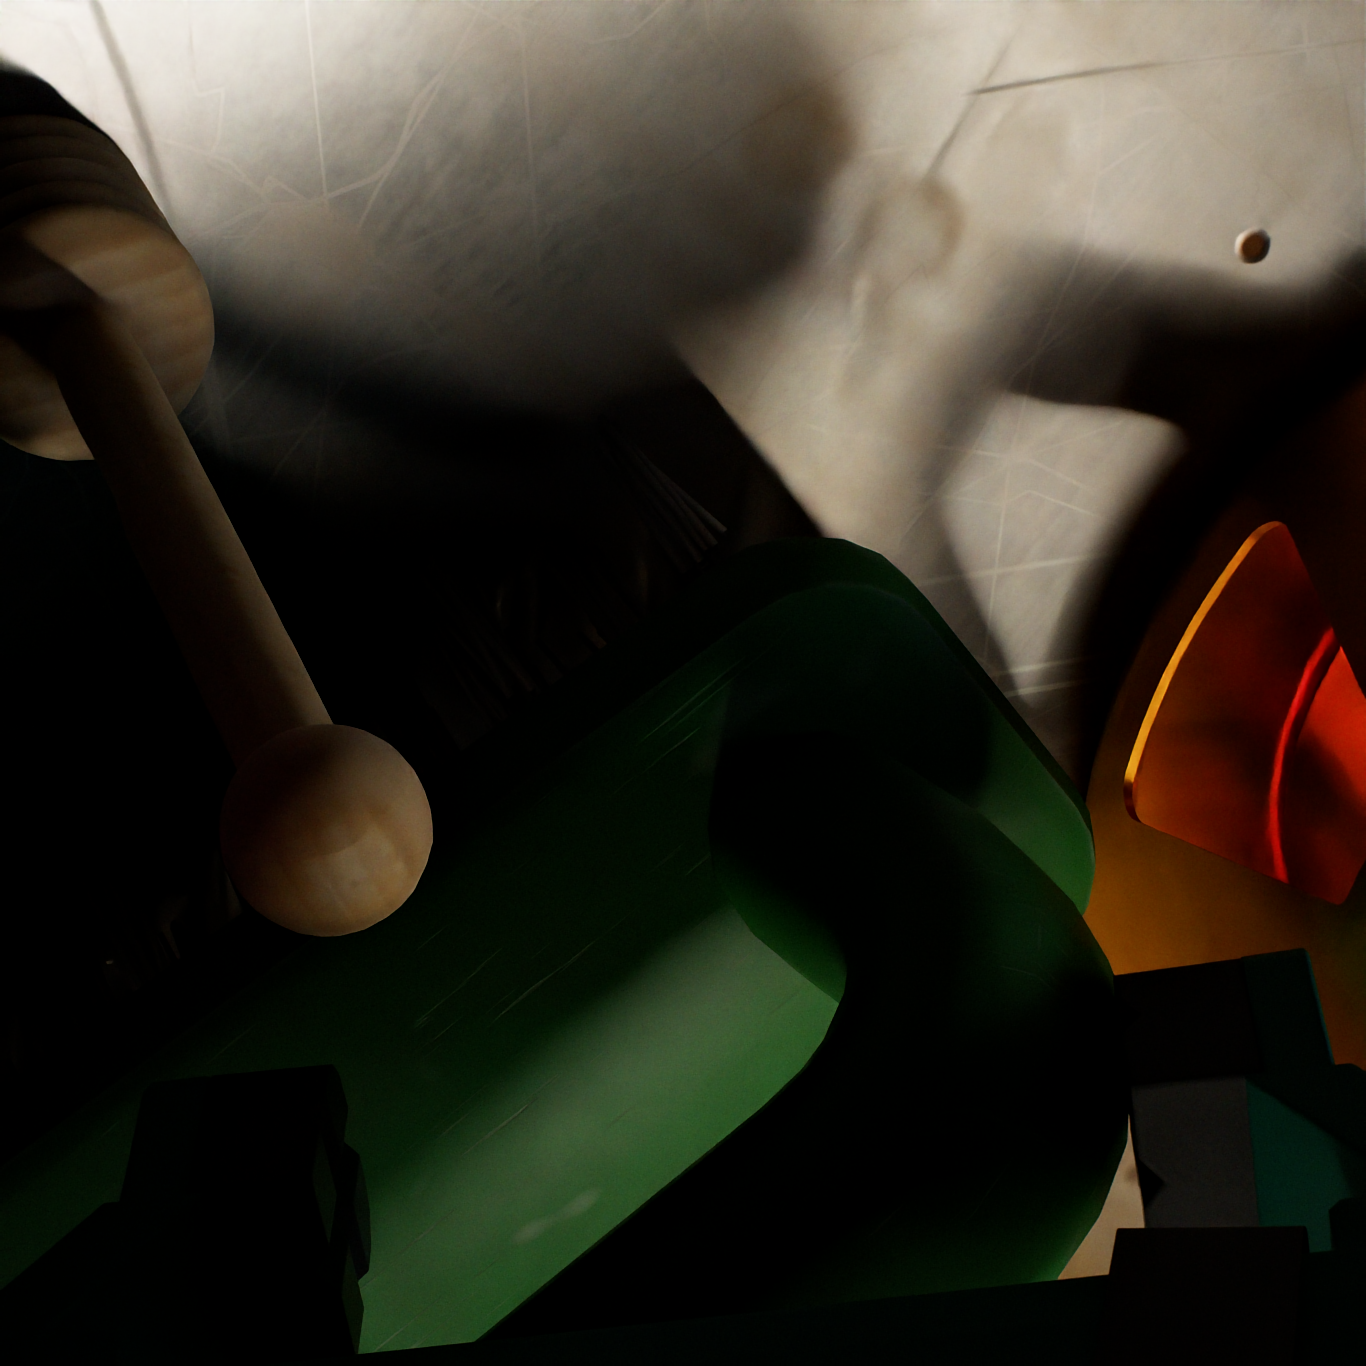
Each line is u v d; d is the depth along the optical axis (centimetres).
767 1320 24.8
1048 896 29.3
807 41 32.7
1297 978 28.5
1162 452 35.5
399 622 34.0
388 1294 32.6
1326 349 35.5
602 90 32.4
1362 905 31.8
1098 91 33.7
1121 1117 29.0
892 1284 27.9
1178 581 35.3
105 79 31.1
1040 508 35.4
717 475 34.3
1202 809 37.3
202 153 31.6
